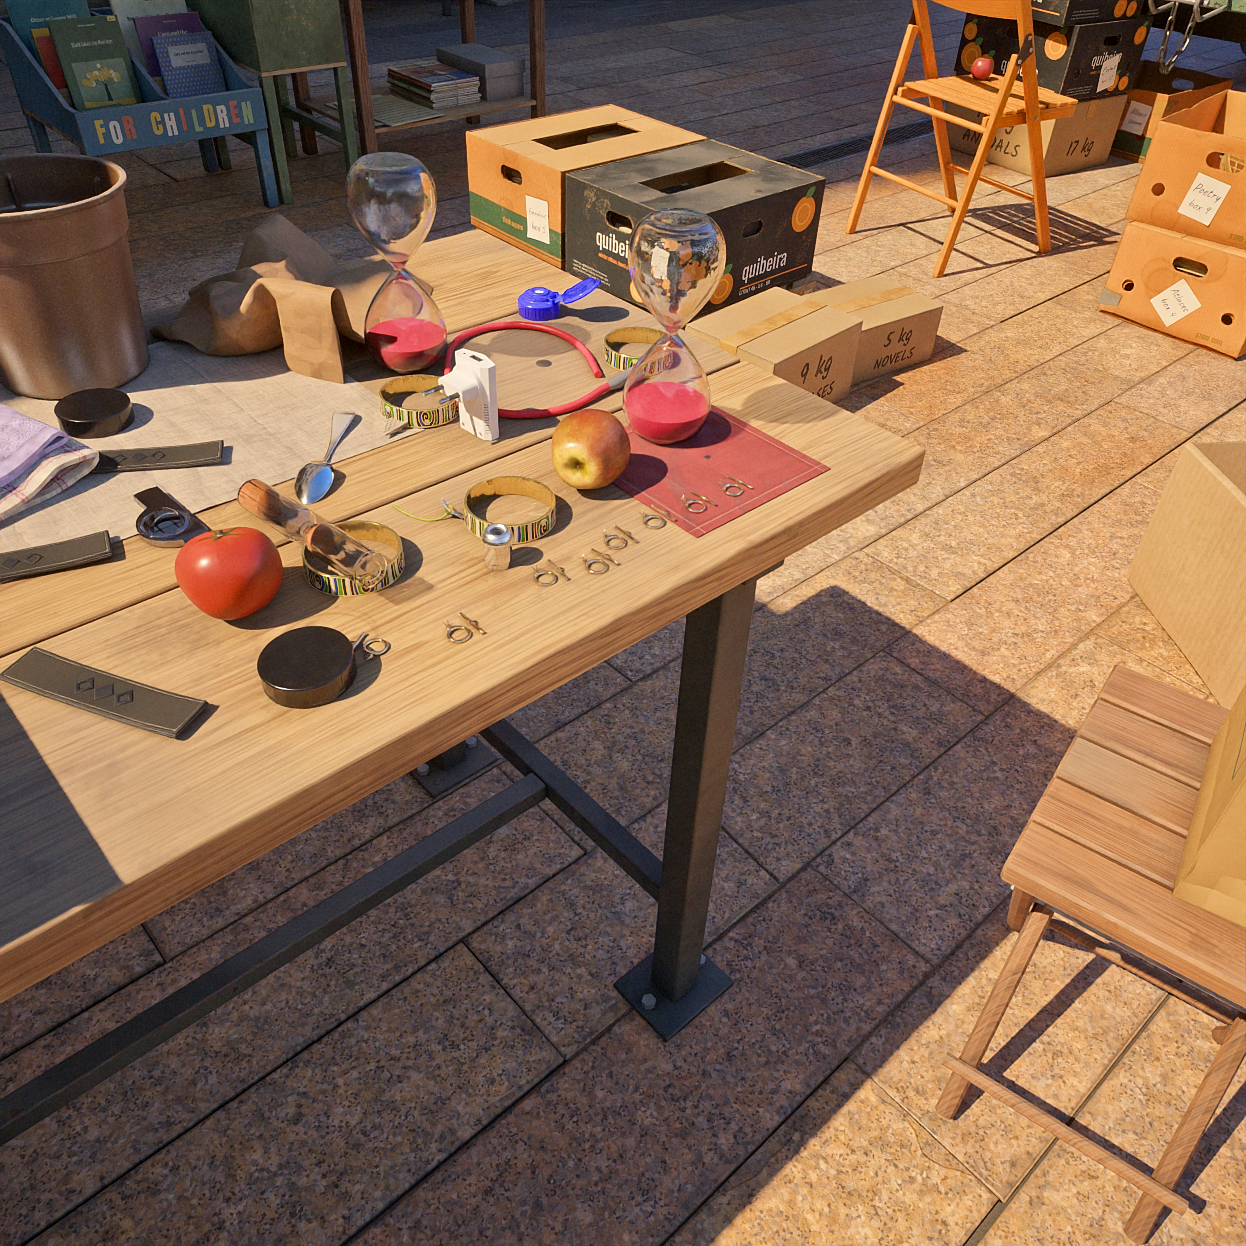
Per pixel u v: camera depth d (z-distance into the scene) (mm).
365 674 650
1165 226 2846
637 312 1083
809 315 2461
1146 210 2860
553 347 1012
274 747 600
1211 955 868
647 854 1255
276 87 3681
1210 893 897
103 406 854
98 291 854
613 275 2597
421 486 818
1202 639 1808
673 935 1224
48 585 704
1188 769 1029
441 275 1135
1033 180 3183
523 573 735
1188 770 1028
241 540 659
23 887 523
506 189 2778
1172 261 2825
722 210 2433
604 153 2723
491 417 859
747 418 920
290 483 811
